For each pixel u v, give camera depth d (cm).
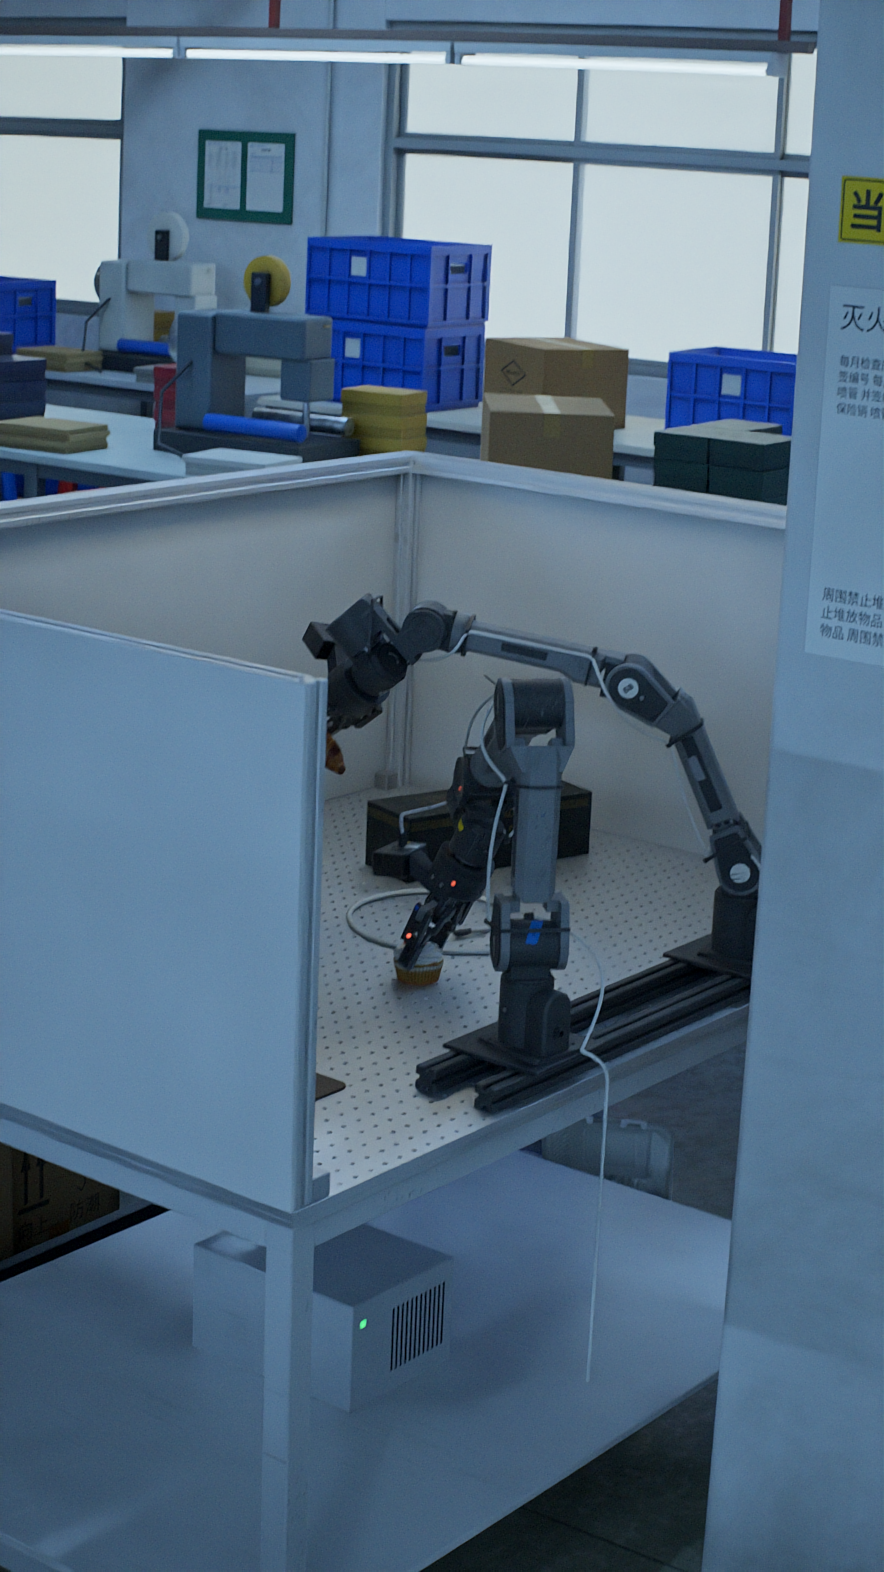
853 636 278.8
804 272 274.5
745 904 340.4
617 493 398.3
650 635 402.0
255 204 1139.0
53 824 278.5
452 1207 411.0
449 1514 319.6
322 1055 311.8
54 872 279.7
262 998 263.8
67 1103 285.1
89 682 271.2
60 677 273.8
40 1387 346.3
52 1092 286.3
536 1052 303.9
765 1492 305.9
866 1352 294.0
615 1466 378.2
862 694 279.5
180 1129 274.7
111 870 274.1
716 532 391.3
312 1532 313.9
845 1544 300.4
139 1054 276.5
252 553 398.8
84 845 276.0
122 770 270.5
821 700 282.6
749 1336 303.3
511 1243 398.8
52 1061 285.4
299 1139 265.7
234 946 264.9
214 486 384.7
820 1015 289.8
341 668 343.5
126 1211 420.3
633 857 400.8
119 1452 330.5
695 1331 372.0
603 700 409.6
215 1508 318.3
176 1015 272.0
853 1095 289.1
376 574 424.0
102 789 272.8
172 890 269.0
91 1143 284.6
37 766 278.4
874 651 277.6
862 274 270.4
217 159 1147.2
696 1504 368.3
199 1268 356.7
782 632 284.0
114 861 273.6
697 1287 386.2
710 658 396.0
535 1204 413.6
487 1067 308.6
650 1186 458.7
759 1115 297.0
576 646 337.4
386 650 340.7
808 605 281.4
